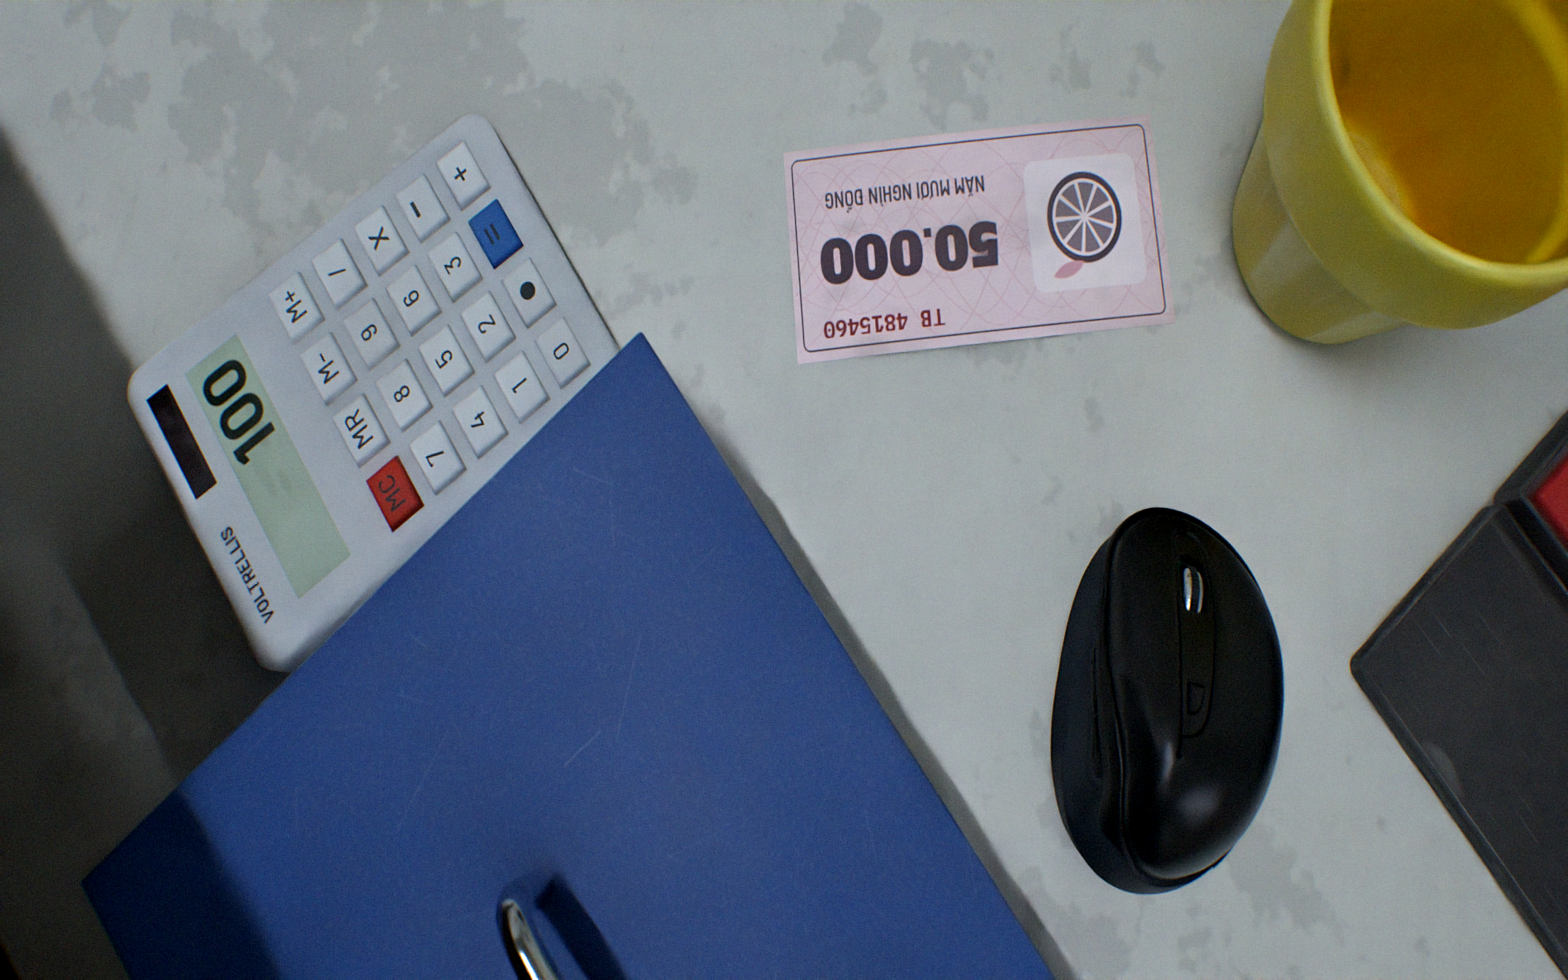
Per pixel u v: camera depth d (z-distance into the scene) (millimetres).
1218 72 363
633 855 242
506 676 248
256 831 243
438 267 336
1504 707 328
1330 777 328
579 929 239
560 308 338
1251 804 296
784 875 241
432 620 249
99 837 327
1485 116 313
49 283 353
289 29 366
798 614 249
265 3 368
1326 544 339
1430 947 321
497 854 242
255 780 244
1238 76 362
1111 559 329
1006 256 352
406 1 368
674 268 353
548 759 245
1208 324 350
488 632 249
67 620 337
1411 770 329
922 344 348
